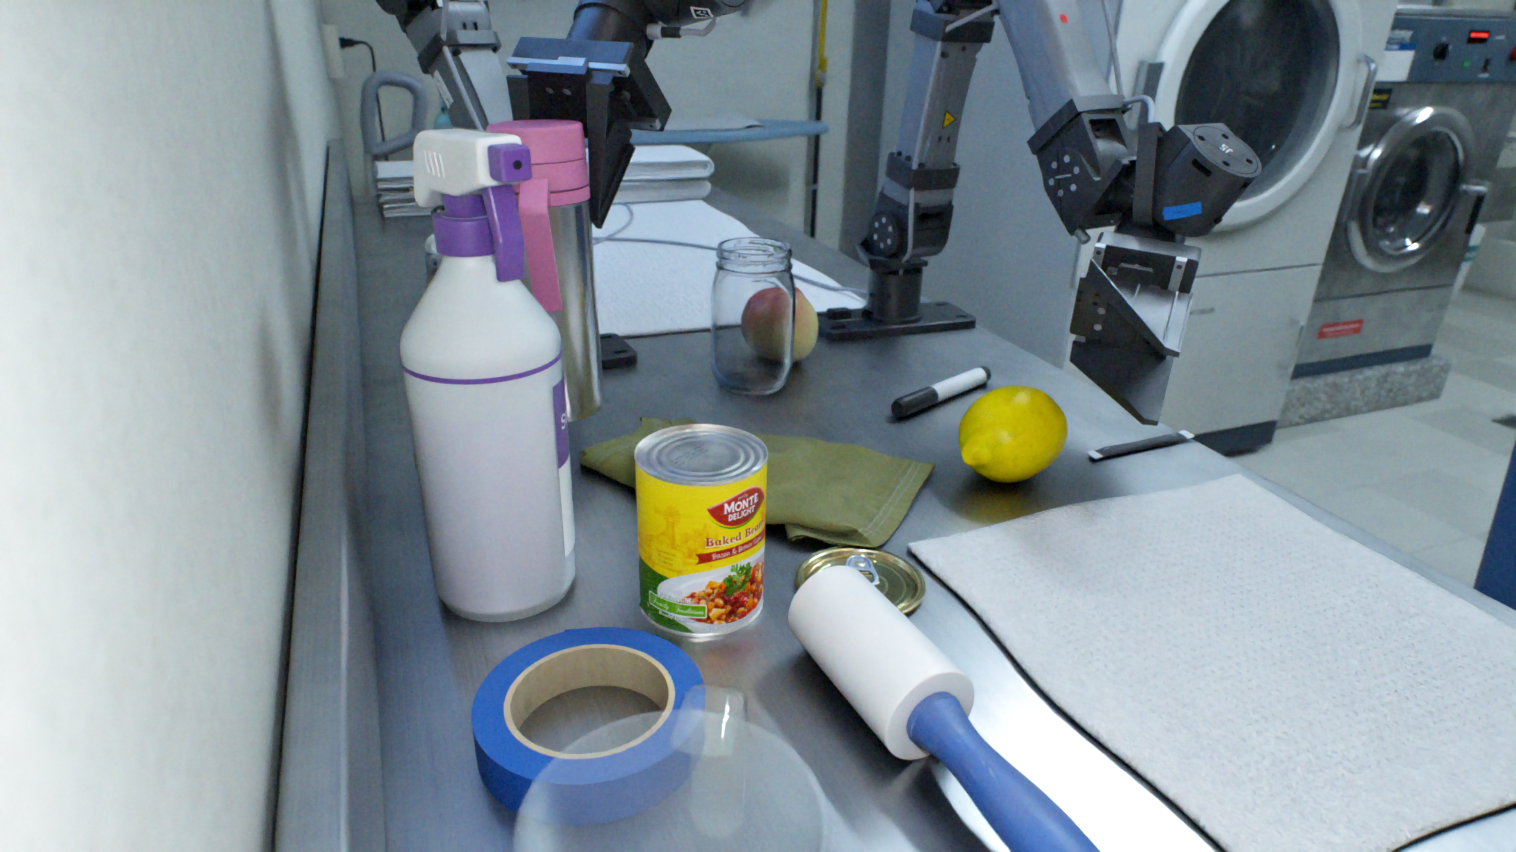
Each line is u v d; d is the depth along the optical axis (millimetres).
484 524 514
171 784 207
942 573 596
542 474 520
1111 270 684
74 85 213
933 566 603
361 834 315
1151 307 650
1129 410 671
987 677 513
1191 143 682
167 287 273
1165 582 596
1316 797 434
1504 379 3553
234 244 411
